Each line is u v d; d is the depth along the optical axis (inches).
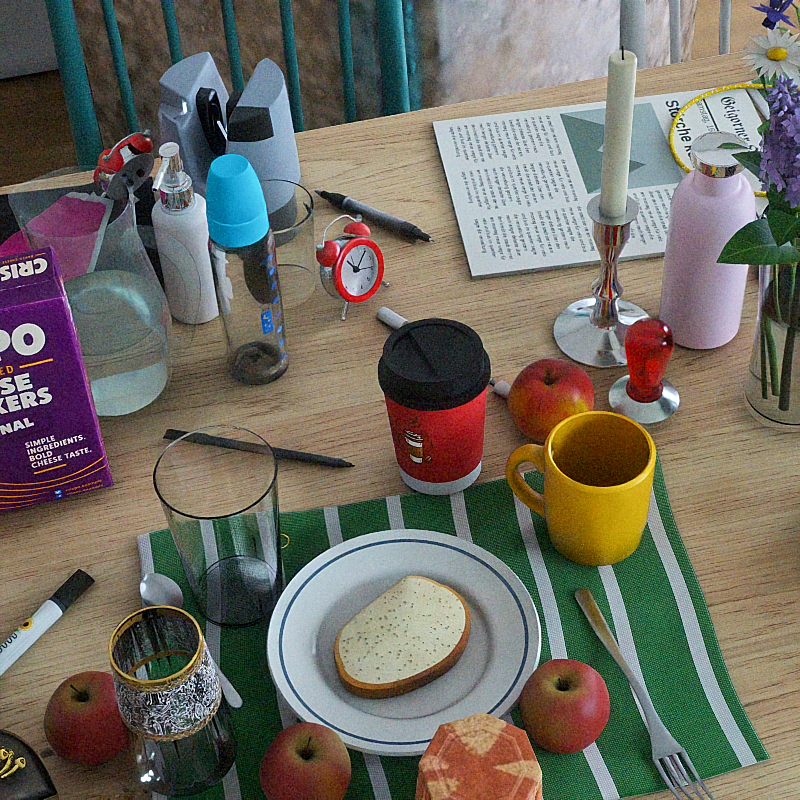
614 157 49.84
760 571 48.48
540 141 62.99
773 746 44.36
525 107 64.90
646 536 49.48
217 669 46.53
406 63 75.77
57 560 49.90
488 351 55.41
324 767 41.96
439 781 39.76
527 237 59.10
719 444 52.04
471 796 39.50
